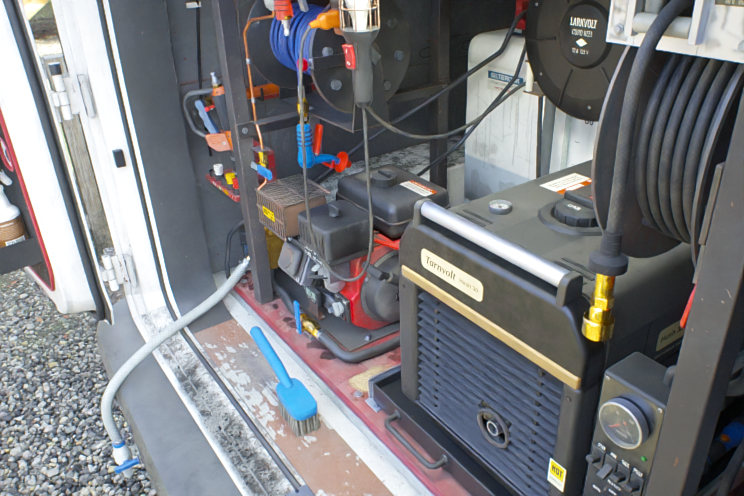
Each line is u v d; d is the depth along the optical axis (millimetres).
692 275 956
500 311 949
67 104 1496
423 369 1207
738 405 1280
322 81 1333
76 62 1465
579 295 853
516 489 1064
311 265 1540
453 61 2231
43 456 2357
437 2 1701
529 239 1008
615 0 644
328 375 1466
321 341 1533
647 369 765
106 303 1732
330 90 1352
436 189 1553
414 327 1180
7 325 3129
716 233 581
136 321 1810
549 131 1626
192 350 1664
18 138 1511
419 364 1218
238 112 1487
